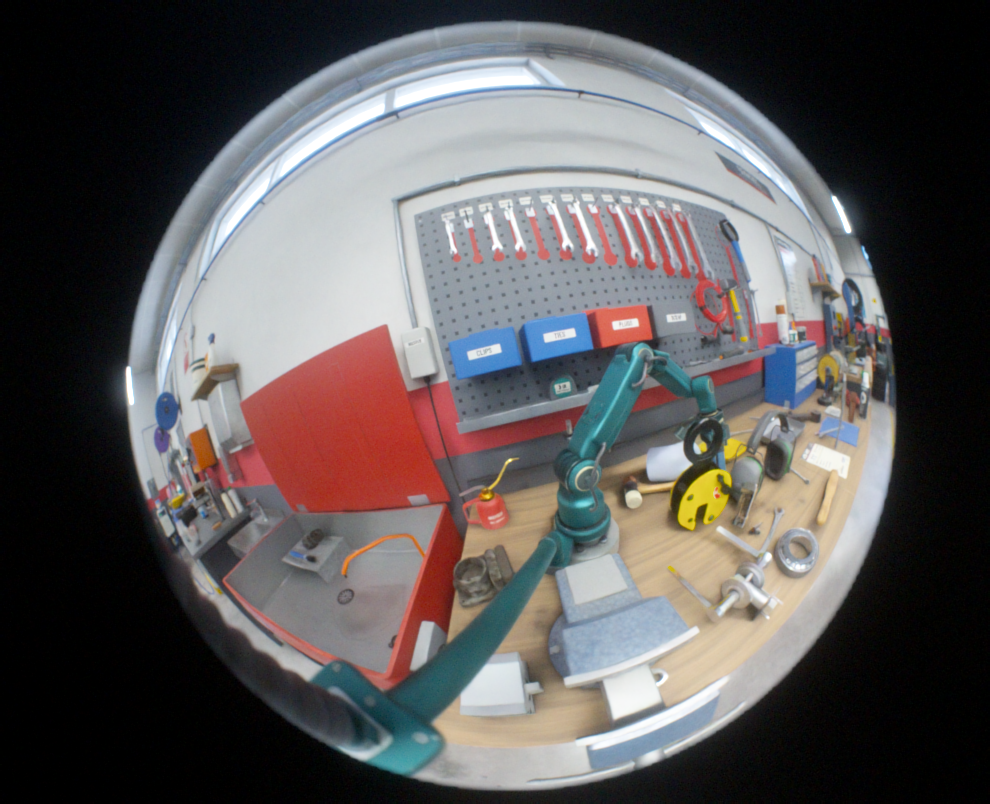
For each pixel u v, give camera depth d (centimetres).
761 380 69.2
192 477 54.5
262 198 34.1
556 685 14.9
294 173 37.7
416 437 61.2
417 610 31.7
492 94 36.1
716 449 31.3
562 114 41.4
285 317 57.6
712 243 52.9
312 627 30.3
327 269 55.4
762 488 32.1
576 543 37.4
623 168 49.5
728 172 41.5
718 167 41.9
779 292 58.7
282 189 39.5
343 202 49.1
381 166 46.4
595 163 49.5
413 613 30.1
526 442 70.6
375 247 55.4
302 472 63.7
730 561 22.5
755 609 10.8
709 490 31.8
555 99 37.5
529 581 16.6
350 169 44.6
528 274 56.8
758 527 23.8
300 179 40.4
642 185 51.3
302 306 57.5
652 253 51.2
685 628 9.5
